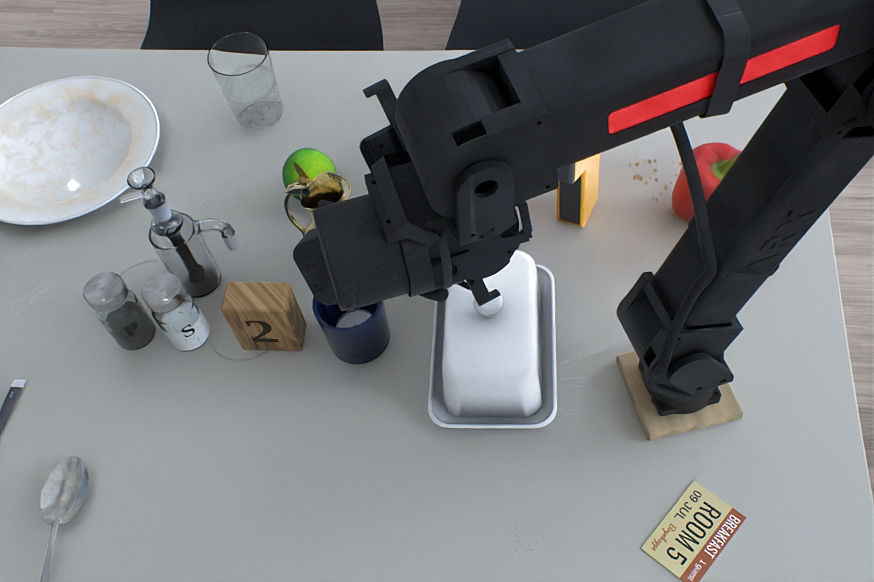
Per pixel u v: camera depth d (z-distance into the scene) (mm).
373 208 535
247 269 979
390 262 530
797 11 476
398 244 529
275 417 880
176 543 824
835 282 890
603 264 931
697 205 616
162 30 1669
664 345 692
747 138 996
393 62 1124
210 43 1658
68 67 1182
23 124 1118
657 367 711
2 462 888
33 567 829
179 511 840
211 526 828
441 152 472
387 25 2283
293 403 885
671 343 688
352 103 1095
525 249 952
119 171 1053
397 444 850
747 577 753
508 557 782
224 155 1072
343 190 896
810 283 892
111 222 1036
